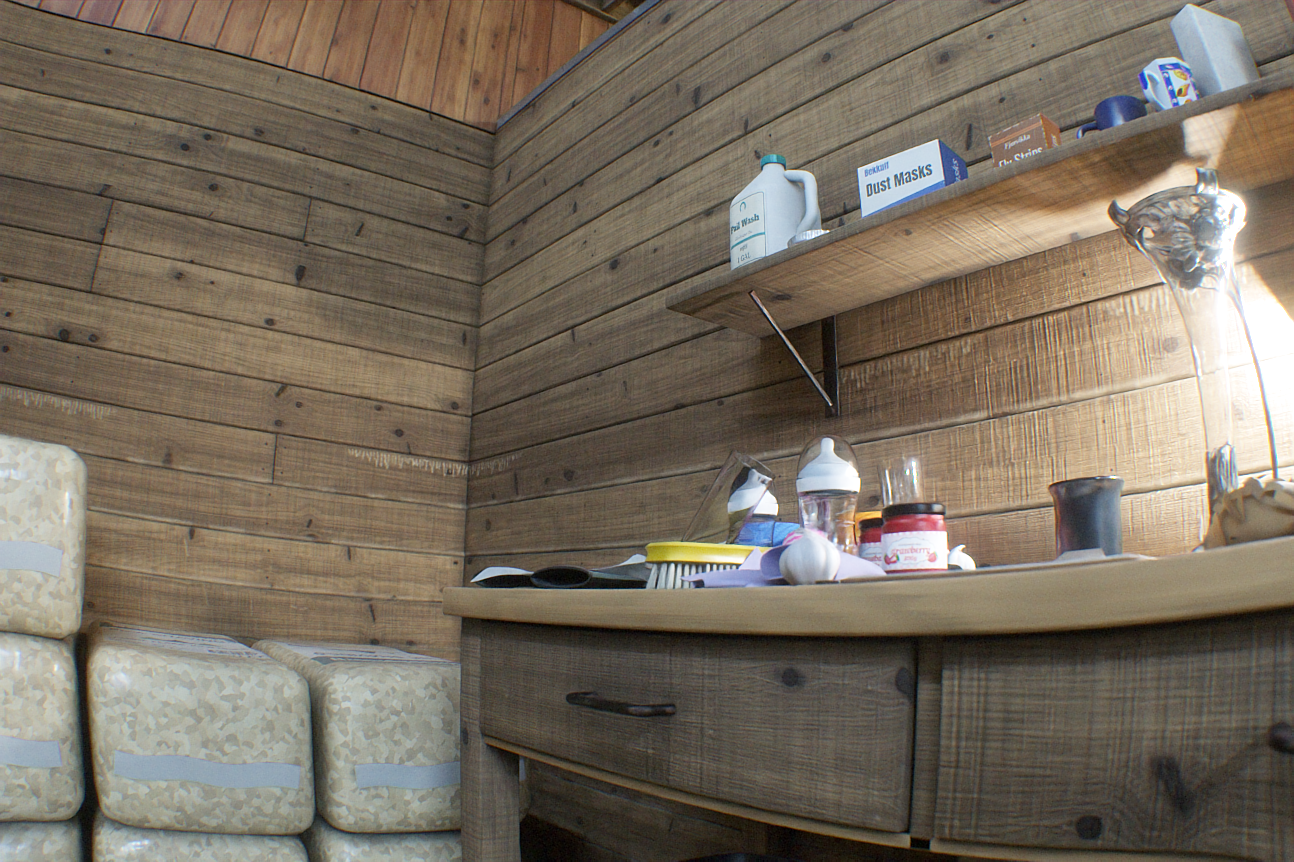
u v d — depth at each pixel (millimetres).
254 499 2025
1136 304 999
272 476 2069
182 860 982
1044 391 1104
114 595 1720
